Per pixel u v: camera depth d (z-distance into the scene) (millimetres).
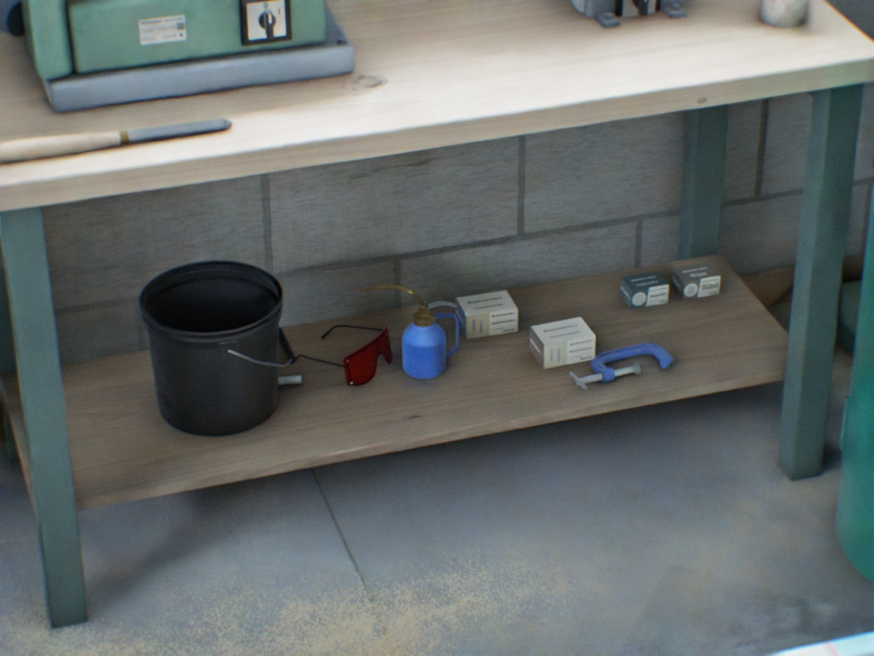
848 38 3526
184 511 3848
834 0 4125
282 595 3647
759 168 4269
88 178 3149
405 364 3848
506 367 3876
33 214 3185
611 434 4045
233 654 3520
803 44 3509
